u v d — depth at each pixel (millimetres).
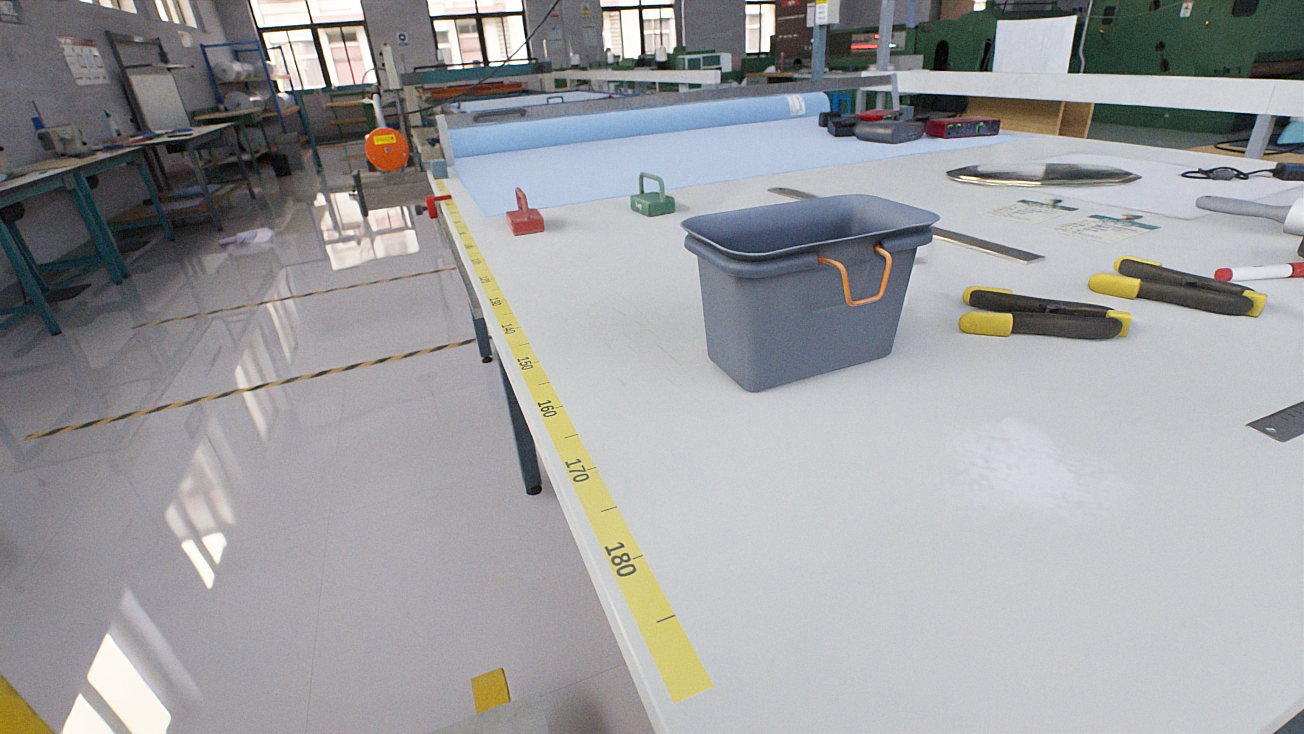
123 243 4636
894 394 522
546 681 1214
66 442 2167
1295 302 635
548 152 2019
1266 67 6340
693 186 1364
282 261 4173
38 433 2239
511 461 1897
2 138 3947
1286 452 416
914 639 308
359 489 1816
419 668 1256
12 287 3738
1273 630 294
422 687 1217
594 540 388
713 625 325
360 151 9908
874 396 521
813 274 489
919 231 504
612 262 903
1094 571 338
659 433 492
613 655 1258
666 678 298
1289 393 481
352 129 12118
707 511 406
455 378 2425
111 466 2007
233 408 2320
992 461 432
